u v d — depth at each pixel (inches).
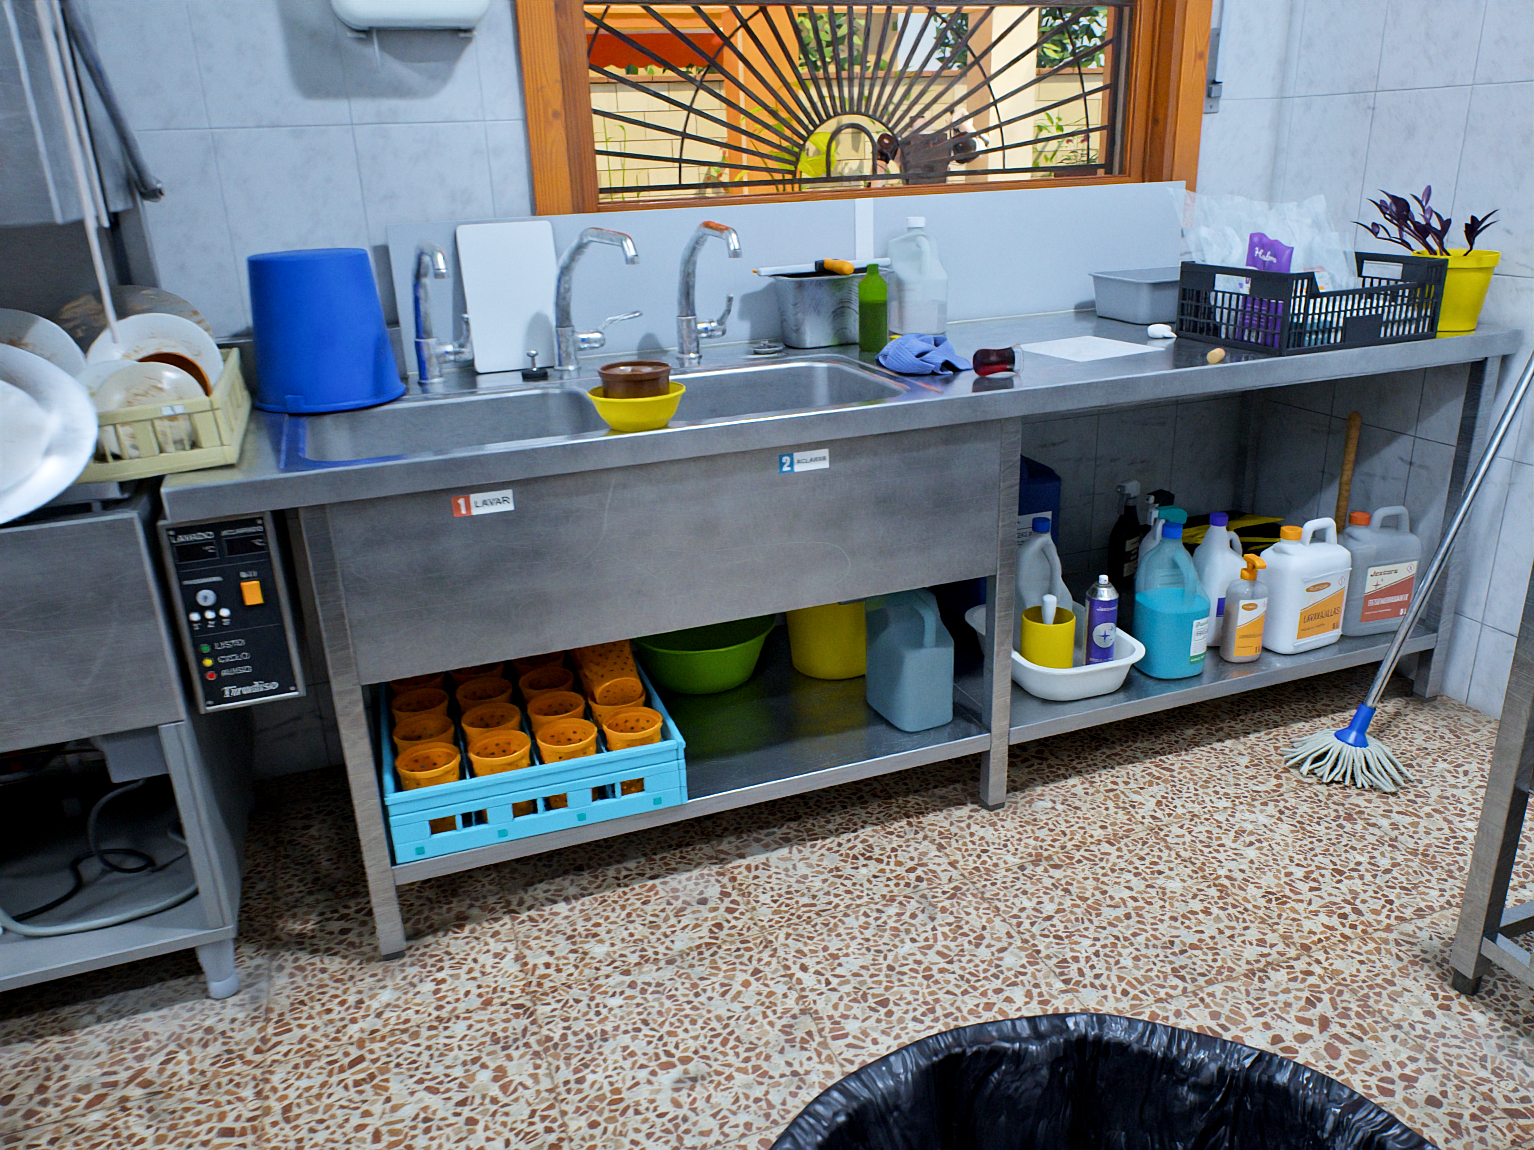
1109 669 92.32
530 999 72.73
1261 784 93.42
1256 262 88.35
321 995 73.78
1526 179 92.29
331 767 101.60
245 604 66.59
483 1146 62.04
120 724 65.28
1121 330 100.47
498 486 69.24
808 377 93.07
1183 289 94.87
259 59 83.29
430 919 80.76
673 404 71.46
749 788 82.34
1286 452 120.61
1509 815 65.39
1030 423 116.08
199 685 67.15
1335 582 98.51
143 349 76.27
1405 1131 29.40
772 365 92.09
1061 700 92.96
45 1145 63.19
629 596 74.49
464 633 71.41
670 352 98.17
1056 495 104.22
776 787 83.11
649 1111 63.89
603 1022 70.57
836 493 77.39
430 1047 69.11
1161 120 110.87
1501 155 93.92
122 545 62.37
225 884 70.88
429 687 87.21
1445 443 102.81
